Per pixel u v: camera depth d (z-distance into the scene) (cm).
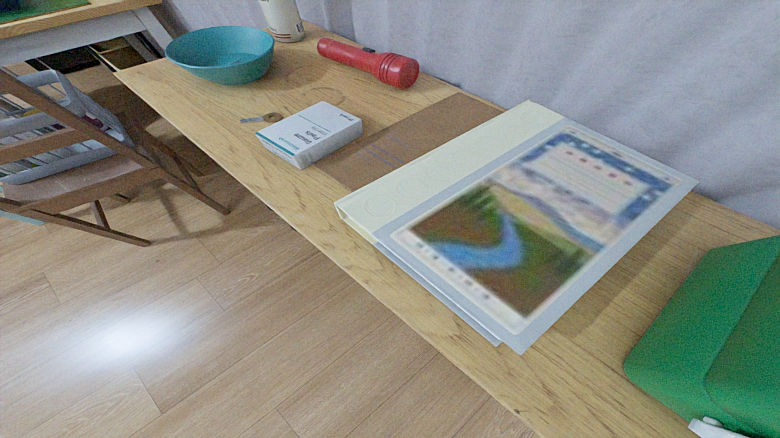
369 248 23.4
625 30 22.8
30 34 77.2
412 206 20.7
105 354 92.6
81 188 78.2
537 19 26.5
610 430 16.8
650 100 25.6
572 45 25.6
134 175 83.6
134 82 36.3
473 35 31.4
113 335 95.8
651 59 22.4
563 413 17.2
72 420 82.9
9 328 96.8
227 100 34.4
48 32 78.8
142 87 35.8
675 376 15.0
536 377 18.3
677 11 19.4
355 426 82.5
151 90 35.4
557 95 30.8
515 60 30.9
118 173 80.7
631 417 17.1
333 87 36.0
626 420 17.1
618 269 22.5
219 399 86.0
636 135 27.8
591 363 18.7
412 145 29.7
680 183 22.6
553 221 20.3
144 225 120.1
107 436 80.9
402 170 22.6
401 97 34.9
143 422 82.7
